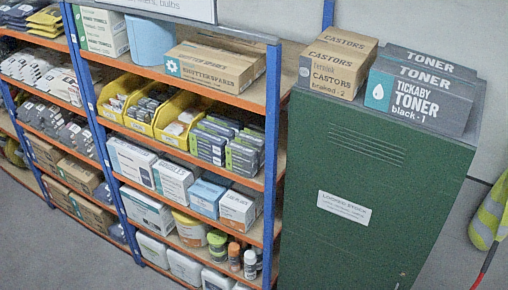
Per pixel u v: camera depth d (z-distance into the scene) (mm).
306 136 1441
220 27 1321
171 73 1580
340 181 1479
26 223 3191
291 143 1497
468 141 1150
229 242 2339
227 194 1949
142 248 2737
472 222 1760
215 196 1961
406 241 1476
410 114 1211
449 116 1140
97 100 2144
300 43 1773
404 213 1406
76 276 2831
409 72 1189
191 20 1361
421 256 1479
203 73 1493
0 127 2983
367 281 1732
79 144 2378
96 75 2258
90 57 1778
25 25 2030
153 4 1403
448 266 2094
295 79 1548
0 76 2451
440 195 1279
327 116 1344
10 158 3339
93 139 2399
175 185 2031
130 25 1545
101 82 2282
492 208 1619
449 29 1414
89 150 2338
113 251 3017
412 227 1422
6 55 2629
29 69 2256
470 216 1836
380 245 1561
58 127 2495
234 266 2218
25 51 2491
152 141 1894
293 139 1481
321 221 1658
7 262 2876
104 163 2279
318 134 1408
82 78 1905
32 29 1977
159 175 2057
